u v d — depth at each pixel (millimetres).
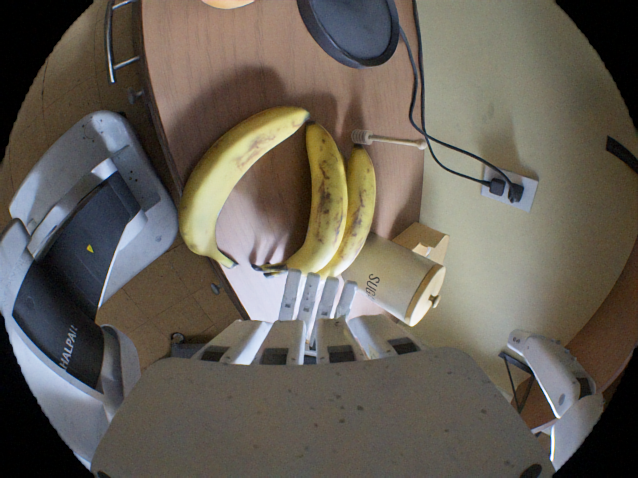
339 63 235
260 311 308
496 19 185
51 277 116
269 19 158
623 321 103
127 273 556
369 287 351
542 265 339
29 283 72
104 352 141
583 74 113
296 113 192
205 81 155
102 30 314
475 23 220
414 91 350
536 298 371
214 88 163
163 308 1030
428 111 404
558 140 225
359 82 268
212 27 131
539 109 228
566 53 119
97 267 214
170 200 600
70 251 165
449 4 226
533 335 72
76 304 143
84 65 354
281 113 182
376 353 67
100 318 765
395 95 326
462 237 488
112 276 519
